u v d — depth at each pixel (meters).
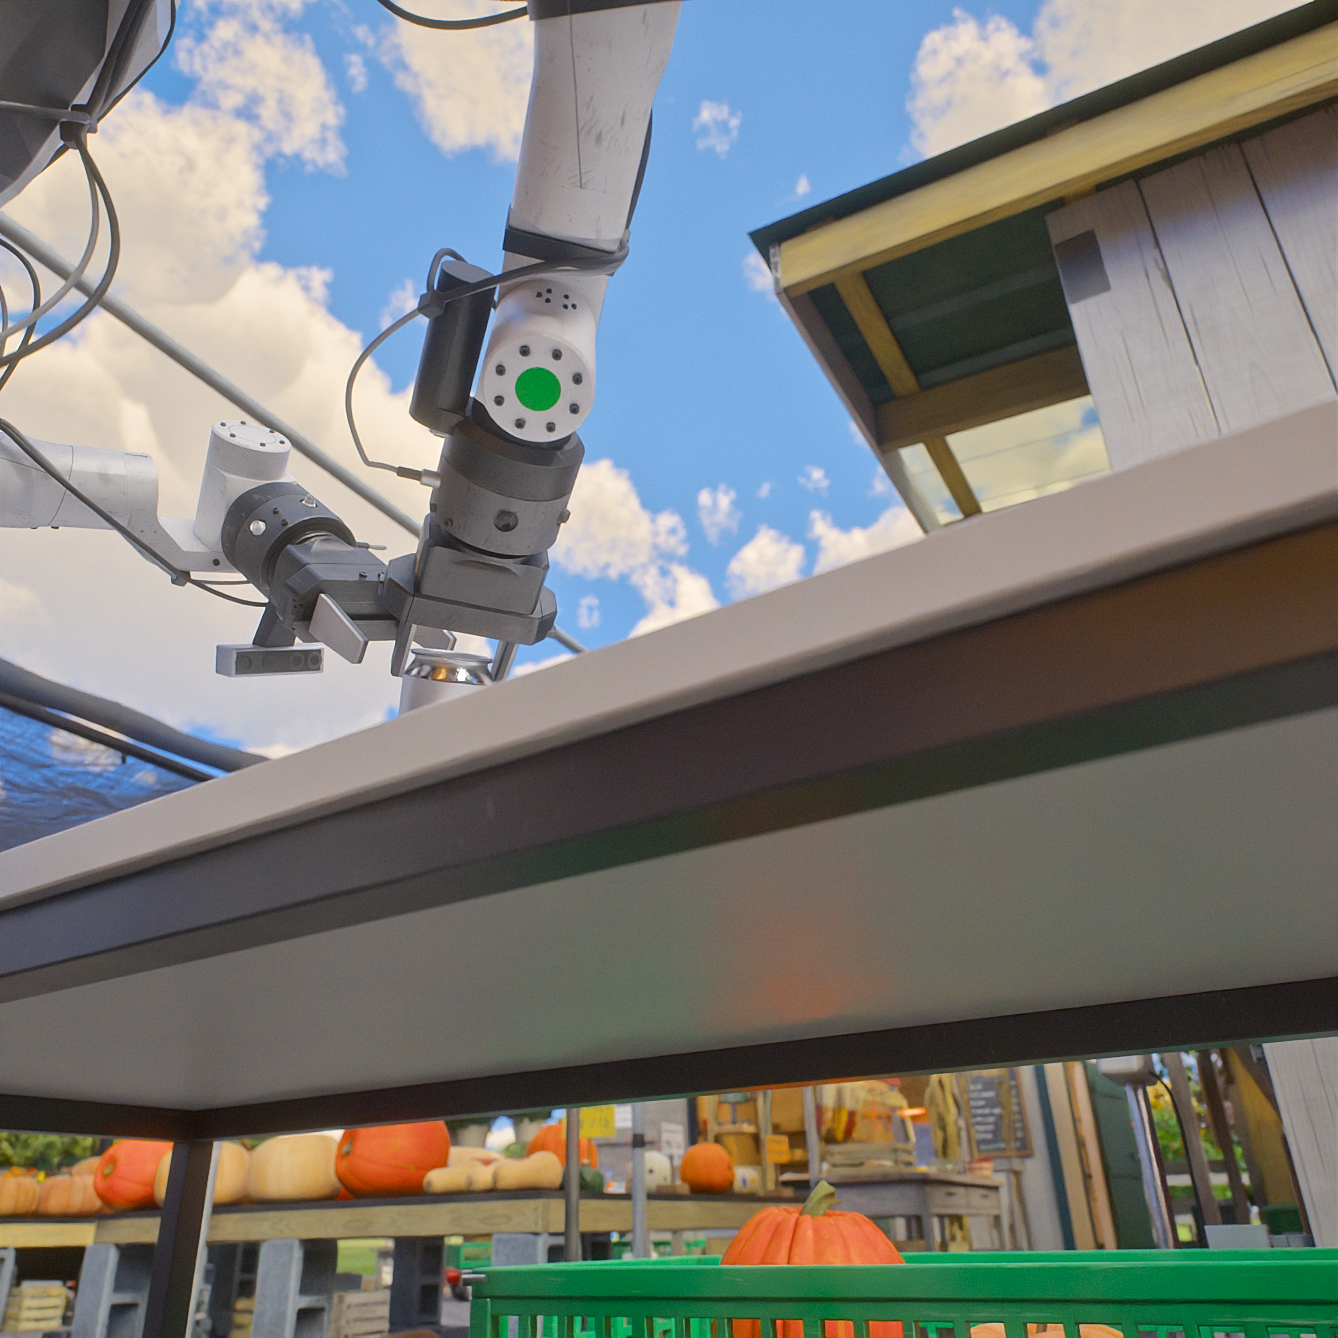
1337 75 1.948
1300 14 2.008
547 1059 1.115
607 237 0.603
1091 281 2.222
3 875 0.575
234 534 0.879
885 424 2.975
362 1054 1.060
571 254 0.653
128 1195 4.380
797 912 0.623
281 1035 0.954
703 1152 4.194
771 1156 4.600
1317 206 2.033
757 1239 1.386
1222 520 0.287
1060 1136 9.036
